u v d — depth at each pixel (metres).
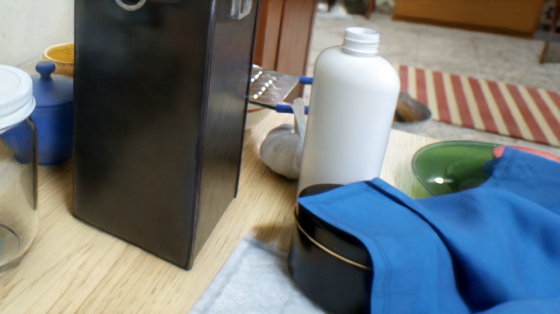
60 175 0.434
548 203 0.331
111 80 0.324
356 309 0.279
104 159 0.341
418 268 0.265
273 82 0.503
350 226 0.285
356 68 0.329
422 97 2.440
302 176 0.384
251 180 0.432
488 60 3.044
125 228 0.346
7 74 0.323
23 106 0.296
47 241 0.352
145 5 0.294
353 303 0.279
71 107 0.431
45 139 0.423
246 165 0.455
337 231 0.284
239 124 0.375
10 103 0.283
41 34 0.586
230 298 0.302
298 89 1.267
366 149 0.332
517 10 3.493
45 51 0.541
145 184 0.325
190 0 0.279
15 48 0.551
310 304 0.299
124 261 0.334
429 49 3.245
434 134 2.080
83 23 0.328
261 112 0.477
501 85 2.615
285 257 0.337
